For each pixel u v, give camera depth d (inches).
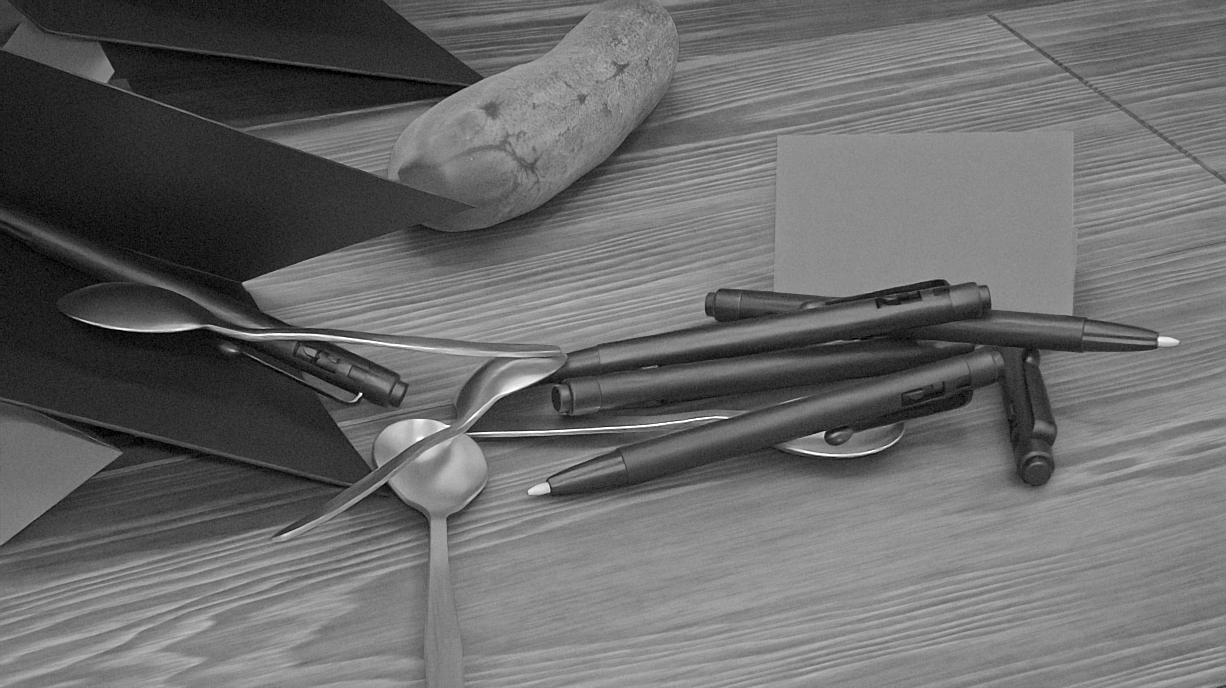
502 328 28.96
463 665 23.38
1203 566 25.34
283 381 27.28
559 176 30.76
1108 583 25.01
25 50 32.99
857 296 27.96
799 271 29.50
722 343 27.63
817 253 29.48
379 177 24.91
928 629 24.20
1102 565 25.28
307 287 29.60
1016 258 28.95
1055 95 35.50
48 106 24.02
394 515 25.50
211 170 25.41
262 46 32.82
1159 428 27.66
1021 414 27.05
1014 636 24.16
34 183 26.61
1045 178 29.01
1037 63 36.48
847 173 29.54
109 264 26.90
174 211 27.05
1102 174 33.29
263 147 24.39
